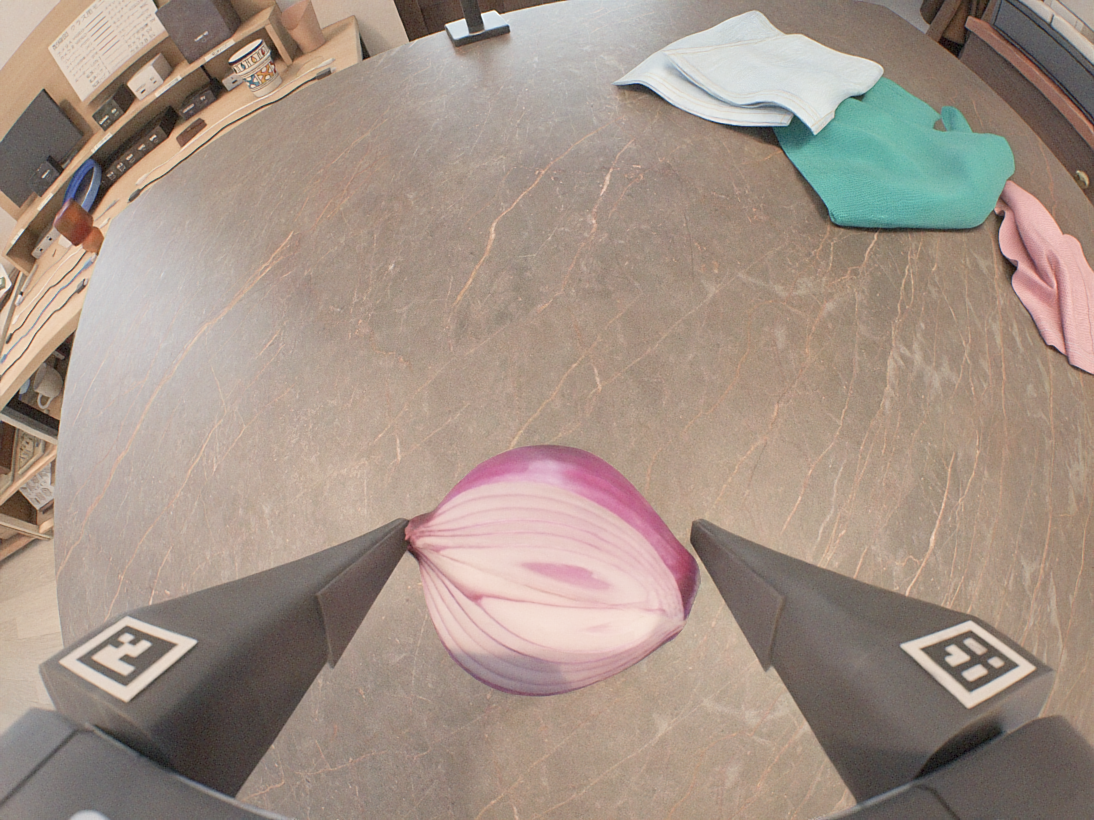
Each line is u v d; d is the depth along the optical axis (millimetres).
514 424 236
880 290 230
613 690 188
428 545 132
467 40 377
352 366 263
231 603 69
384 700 199
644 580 118
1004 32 261
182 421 274
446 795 179
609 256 261
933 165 238
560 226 273
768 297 239
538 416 236
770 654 79
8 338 662
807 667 65
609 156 290
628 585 120
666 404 228
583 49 350
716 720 175
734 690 179
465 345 255
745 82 282
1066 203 226
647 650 118
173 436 272
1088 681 109
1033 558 158
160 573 239
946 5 428
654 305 247
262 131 392
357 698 201
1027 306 202
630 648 118
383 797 181
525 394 241
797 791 153
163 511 254
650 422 226
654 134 293
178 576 237
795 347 227
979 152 210
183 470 261
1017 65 272
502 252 273
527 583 129
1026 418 185
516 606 124
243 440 260
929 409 203
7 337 667
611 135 298
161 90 617
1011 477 178
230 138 407
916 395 206
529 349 249
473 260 274
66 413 313
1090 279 195
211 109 746
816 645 64
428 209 296
